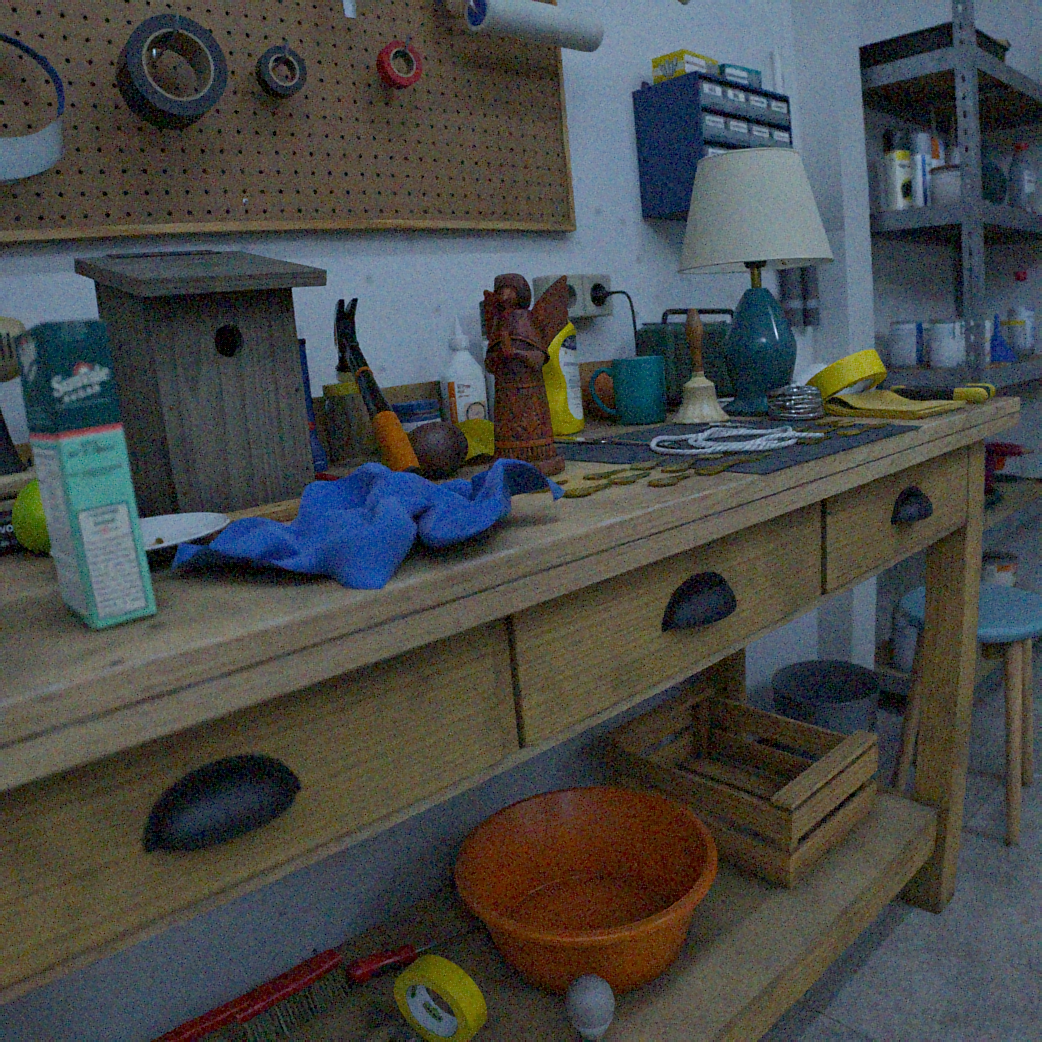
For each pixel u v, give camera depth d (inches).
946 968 49.32
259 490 31.98
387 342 46.35
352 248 44.15
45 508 19.12
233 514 28.58
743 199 43.40
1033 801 65.74
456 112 47.36
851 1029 45.81
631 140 57.22
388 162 43.87
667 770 52.58
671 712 58.96
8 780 14.37
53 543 19.08
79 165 33.59
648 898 47.53
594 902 47.68
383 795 22.02
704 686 62.46
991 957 49.57
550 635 25.46
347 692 20.95
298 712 20.08
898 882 49.83
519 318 31.99
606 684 27.42
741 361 47.28
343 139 41.92
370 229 43.93
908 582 95.78
